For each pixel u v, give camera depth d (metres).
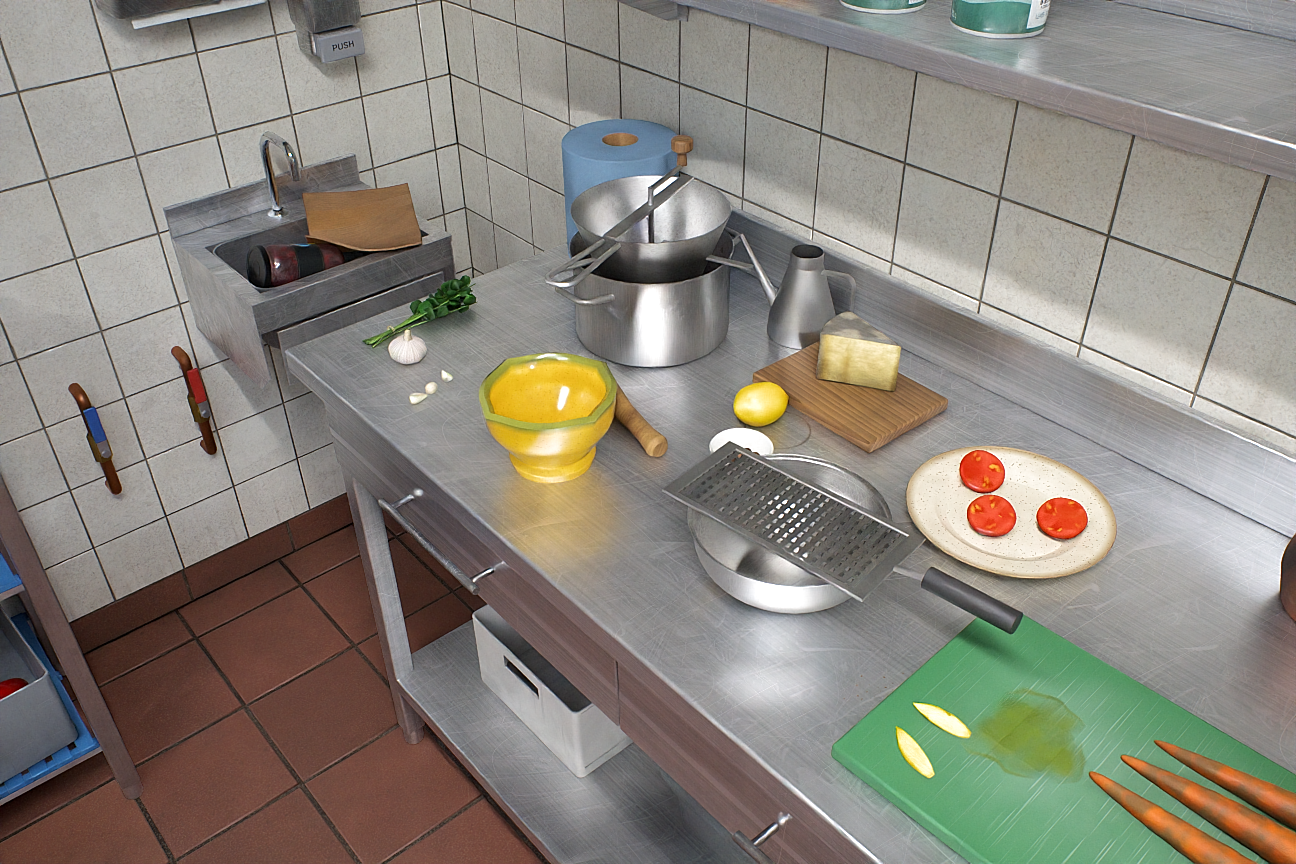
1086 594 1.194
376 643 2.364
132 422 2.188
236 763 2.112
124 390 2.145
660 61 1.794
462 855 1.946
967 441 1.424
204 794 2.055
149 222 2.034
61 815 2.021
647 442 1.392
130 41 1.874
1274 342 1.206
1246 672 1.101
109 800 2.046
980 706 1.048
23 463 2.075
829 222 1.648
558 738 1.828
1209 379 1.282
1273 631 1.146
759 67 1.632
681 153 1.579
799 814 1.003
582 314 1.590
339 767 2.102
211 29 1.954
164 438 2.249
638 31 1.806
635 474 1.377
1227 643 1.133
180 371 2.207
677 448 1.420
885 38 1.100
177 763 2.114
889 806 0.980
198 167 2.049
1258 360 1.228
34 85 1.806
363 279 1.972
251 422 2.370
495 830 1.987
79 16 1.805
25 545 1.680
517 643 2.040
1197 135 0.902
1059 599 1.188
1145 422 1.348
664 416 1.479
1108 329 1.358
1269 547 1.251
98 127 1.901
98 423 2.058
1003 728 1.026
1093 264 1.338
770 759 1.023
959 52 1.045
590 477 1.373
